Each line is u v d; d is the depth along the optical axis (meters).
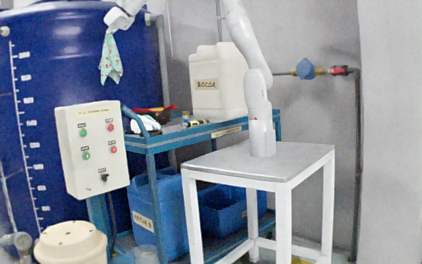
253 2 1.975
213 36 2.267
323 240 1.404
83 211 1.833
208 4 2.247
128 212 1.980
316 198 1.889
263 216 1.927
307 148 1.330
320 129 1.804
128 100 1.957
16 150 1.724
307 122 1.857
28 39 1.632
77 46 1.725
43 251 0.905
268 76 1.235
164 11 2.602
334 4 1.607
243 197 2.073
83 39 1.737
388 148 1.348
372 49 1.328
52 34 1.660
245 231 1.765
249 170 1.106
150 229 1.505
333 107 1.724
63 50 1.694
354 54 1.584
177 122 1.801
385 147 1.358
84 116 1.036
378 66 1.323
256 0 1.956
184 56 2.517
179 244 1.523
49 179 1.757
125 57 1.922
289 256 1.054
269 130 1.252
